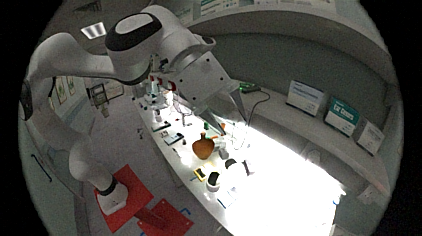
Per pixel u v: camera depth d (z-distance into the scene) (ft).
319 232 0.787
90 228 1.759
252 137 2.517
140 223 2.928
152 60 3.808
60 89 2.717
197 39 0.625
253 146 2.586
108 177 1.199
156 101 4.819
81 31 2.379
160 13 0.488
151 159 5.810
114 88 15.051
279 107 1.193
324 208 0.914
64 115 3.288
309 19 0.448
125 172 1.909
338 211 1.031
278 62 1.526
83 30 2.466
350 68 0.623
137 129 7.589
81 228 1.255
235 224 1.287
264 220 1.283
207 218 3.532
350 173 0.544
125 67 0.559
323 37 0.625
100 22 3.031
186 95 0.706
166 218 3.354
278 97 1.506
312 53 1.031
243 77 2.179
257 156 2.407
